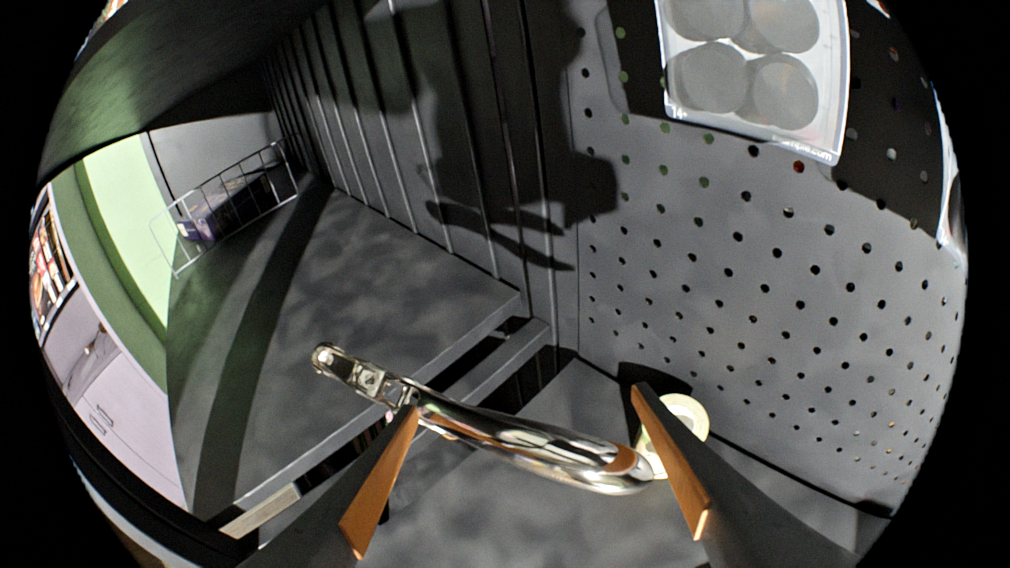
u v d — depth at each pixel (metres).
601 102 0.194
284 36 0.479
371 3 0.290
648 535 0.199
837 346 0.140
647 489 0.230
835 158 0.084
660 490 0.227
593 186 0.263
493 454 0.090
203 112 0.714
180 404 0.281
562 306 0.339
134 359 0.724
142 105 0.303
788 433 0.191
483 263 0.399
